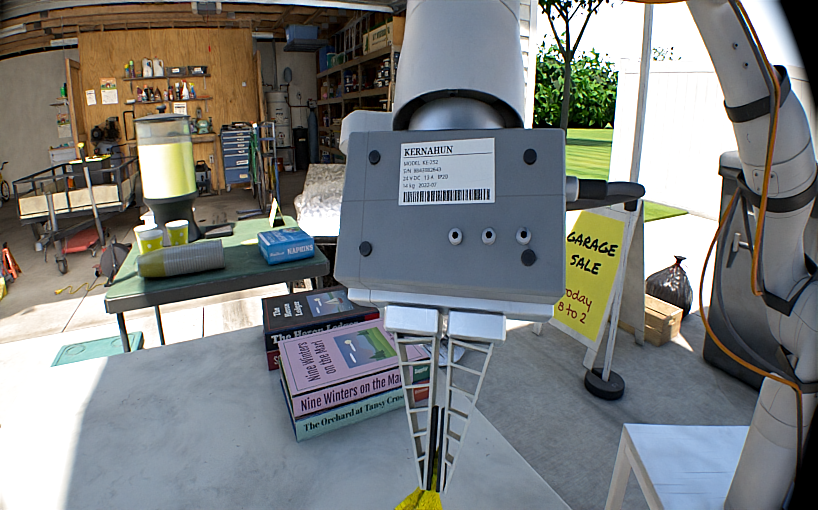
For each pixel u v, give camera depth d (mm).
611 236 2083
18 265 3723
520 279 168
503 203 176
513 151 179
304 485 482
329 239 2052
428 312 191
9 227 5310
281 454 527
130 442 534
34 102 7538
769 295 461
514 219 173
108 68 6219
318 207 2145
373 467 508
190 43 6698
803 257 444
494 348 2316
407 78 202
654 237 4357
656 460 655
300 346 649
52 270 3575
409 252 182
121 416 583
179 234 1346
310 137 10038
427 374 621
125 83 6392
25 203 3585
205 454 523
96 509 429
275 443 545
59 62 7598
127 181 4317
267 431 566
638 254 2099
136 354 746
